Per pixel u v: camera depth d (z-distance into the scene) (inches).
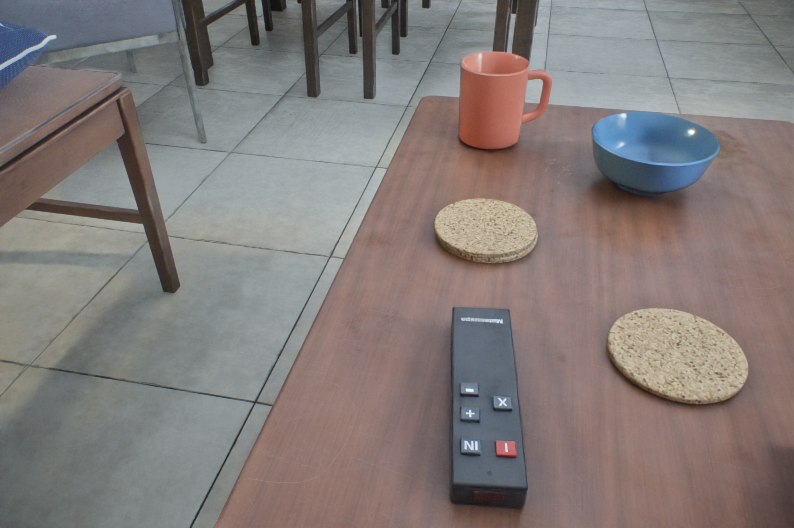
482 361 18.29
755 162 29.71
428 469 16.41
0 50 32.98
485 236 24.11
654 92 79.66
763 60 88.33
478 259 23.45
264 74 85.37
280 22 104.16
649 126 29.07
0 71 32.83
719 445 17.02
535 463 16.55
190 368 42.06
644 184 25.93
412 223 25.71
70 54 57.92
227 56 91.08
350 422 17.63
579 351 19.83
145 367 42.17
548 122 33.43
